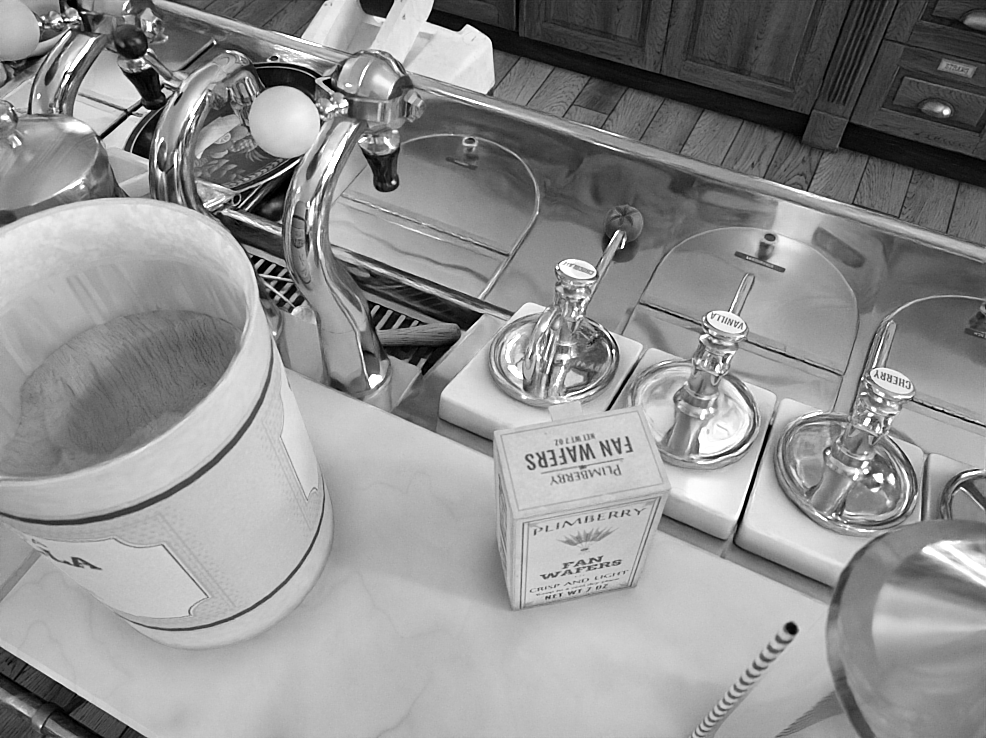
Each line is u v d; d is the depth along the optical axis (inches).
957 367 42.35
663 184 51.26
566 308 30.83
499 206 49.75
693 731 23.19
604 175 51.84
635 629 24.89
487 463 28.28
